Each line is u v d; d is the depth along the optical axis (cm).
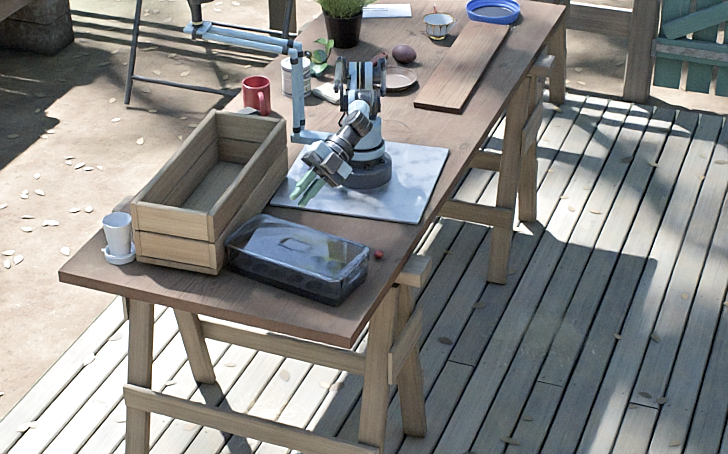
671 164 517.4
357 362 375.3
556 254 465.0
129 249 325.0
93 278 319.0
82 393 403.8
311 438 346.5
